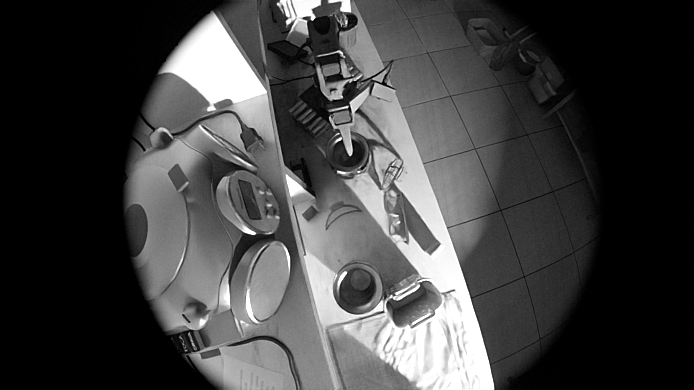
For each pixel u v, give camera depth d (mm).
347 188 575
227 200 220
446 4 1666
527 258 1193
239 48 287
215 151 243
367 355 483
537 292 1146
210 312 190
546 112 1396
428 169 1337
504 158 1333
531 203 1262
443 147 1365
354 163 587
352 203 566
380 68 655
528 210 1254
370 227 550
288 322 298
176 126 377
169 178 195
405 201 561
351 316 506
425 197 561
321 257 539
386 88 355
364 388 465
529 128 1373
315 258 539
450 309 498
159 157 213
